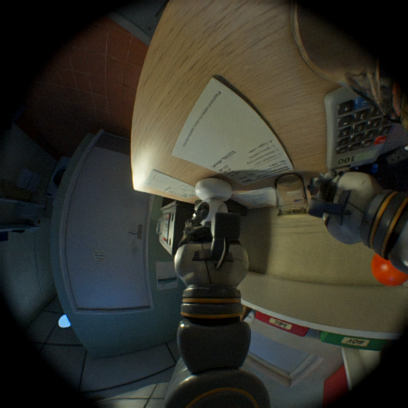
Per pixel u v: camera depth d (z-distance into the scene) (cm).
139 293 60.5
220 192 23.5
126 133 54.9
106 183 52.7
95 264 37.8
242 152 13.7
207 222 15.3
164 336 53.3
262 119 7.0
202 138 11.6
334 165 6.7
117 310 35.4
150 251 77.6
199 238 15.1
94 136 32.0
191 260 8.8
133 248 68.8
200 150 14.3
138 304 54.9
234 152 14.1
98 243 44.5
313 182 11.9
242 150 13.3
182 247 10.8
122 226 64.0
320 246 22.9
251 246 50.3
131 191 71.7
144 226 79.7
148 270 72.1
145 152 13.7
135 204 74.6
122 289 49.6
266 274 39.0
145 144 11.7
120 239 61.0
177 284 90.1
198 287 6.4
